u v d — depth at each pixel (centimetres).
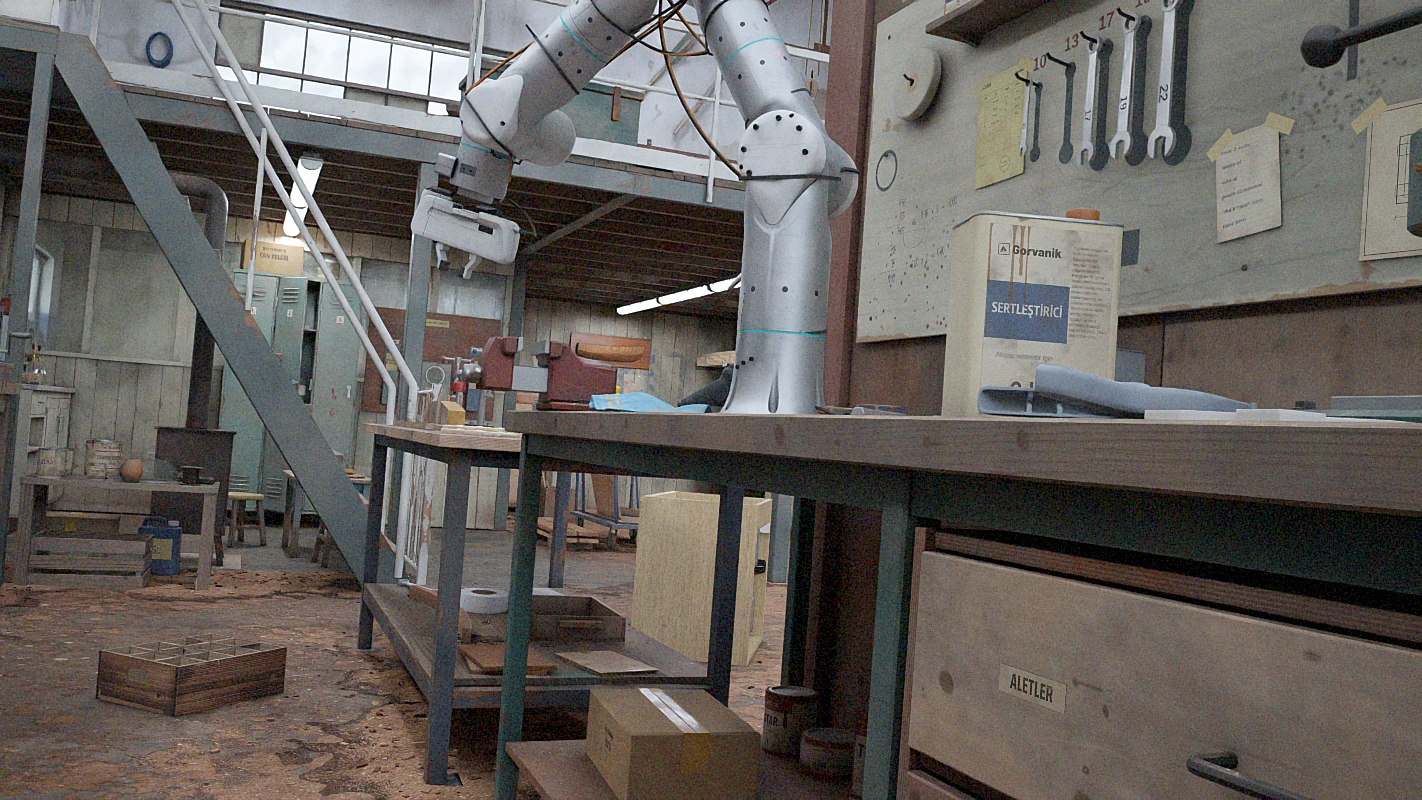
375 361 597.2
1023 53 208.4
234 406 794.3
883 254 249.2
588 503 1236.7
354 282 517.5
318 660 381.0
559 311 1226.4
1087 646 77.7
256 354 502.7
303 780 255.1
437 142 614.7
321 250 857.2
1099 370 111.8
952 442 89.5
